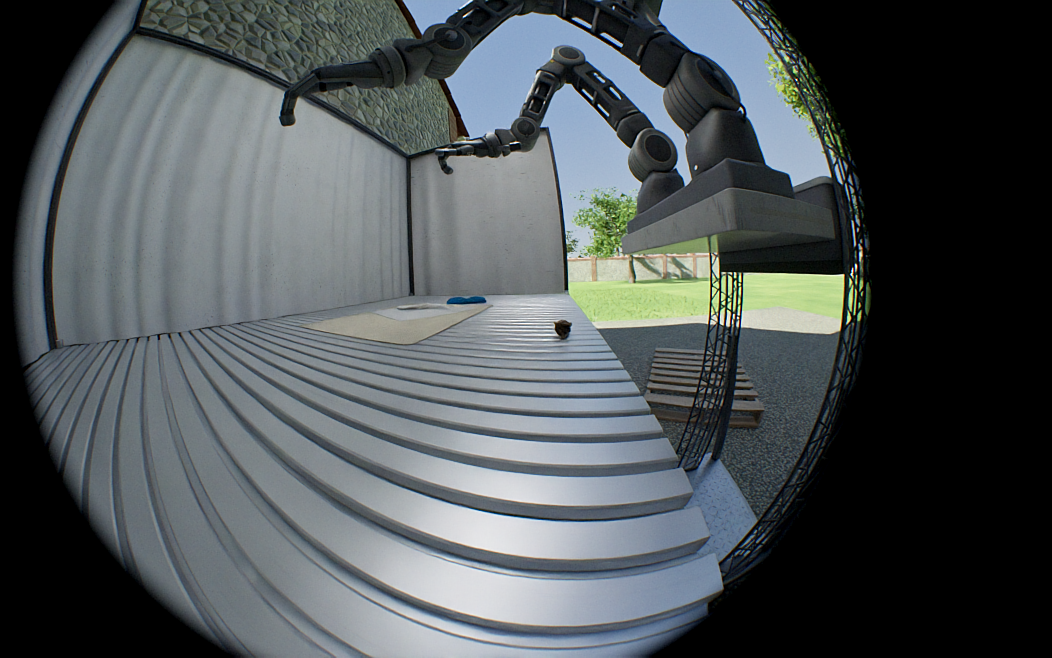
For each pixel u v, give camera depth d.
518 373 0.254
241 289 0.590
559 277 1.126
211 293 0.497
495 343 0.385
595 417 0.151
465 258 1.327
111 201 0.181
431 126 1.942
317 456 0.119
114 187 0.181
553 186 1.118
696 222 0.193
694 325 2.391
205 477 0.065
